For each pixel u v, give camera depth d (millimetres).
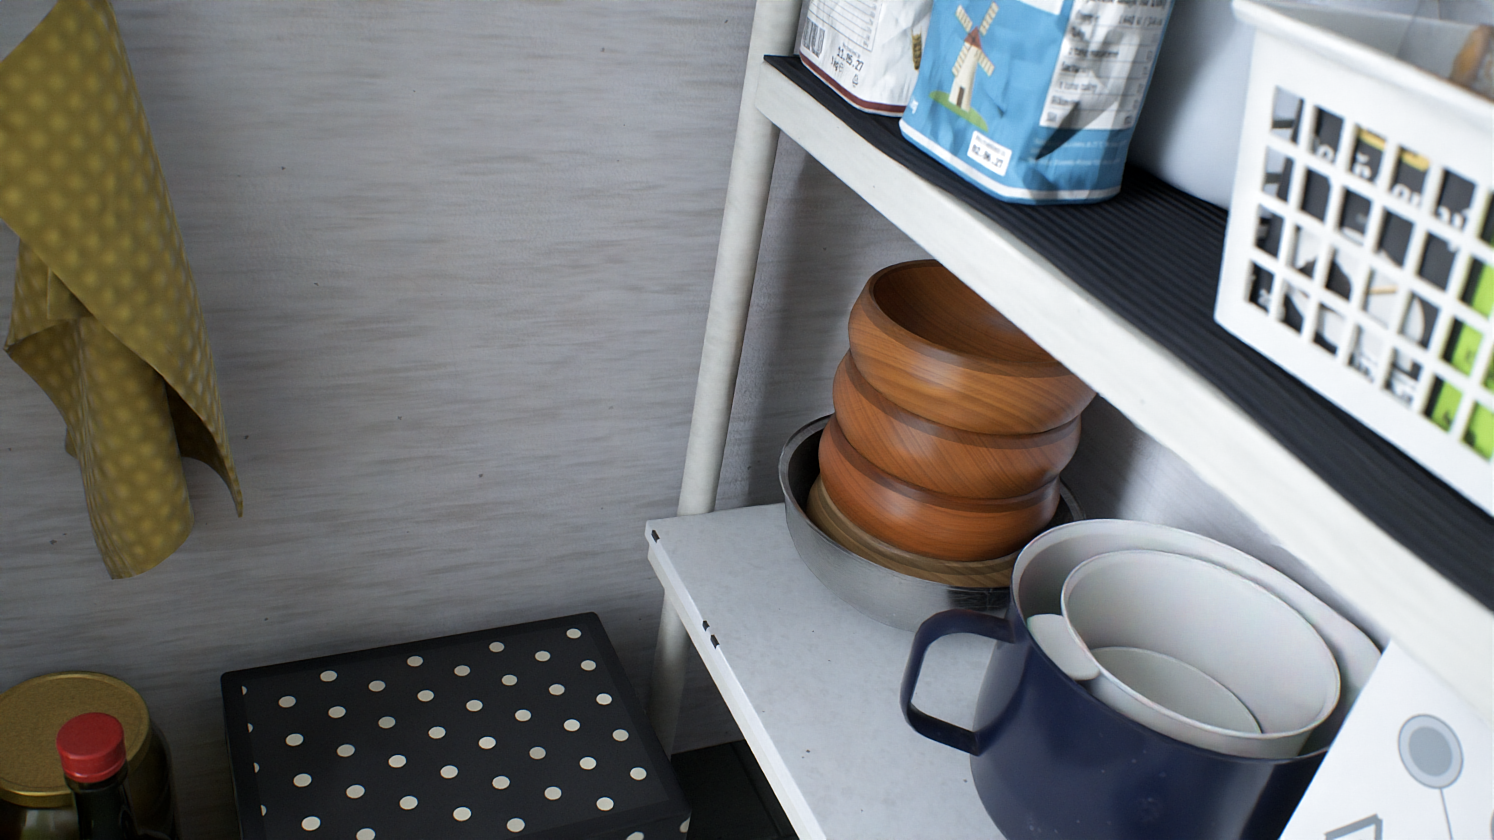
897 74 596
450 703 790
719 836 985
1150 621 693
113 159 558
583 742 779
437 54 664
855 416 703
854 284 859
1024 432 674
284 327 712
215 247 672
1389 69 346
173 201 650
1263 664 662
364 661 810
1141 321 440
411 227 710
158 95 619
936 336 772
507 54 679
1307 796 541
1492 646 320
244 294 692
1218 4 522
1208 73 540
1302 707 628
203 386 637
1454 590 331
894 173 568
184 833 885
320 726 757
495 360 778
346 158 675
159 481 657
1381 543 351
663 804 747
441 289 738
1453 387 365
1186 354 422
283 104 646
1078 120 508
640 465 870
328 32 636
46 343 657
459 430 795
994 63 515
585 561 897
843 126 607
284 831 688
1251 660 669
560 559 887
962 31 530
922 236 551
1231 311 434
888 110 605
